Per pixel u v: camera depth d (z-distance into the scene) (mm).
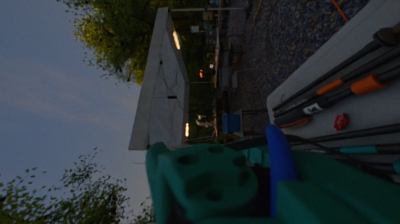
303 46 1205
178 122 4531
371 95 191
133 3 6869
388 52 158
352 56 198
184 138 4559
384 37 157
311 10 1095
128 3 6970
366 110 197
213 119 4449
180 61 4214
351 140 219
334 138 230
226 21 5645
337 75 240
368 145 182
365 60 197
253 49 2478
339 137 221
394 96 167
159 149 73
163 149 73
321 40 1006
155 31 2349
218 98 9764
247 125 2992
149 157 64
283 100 413
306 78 315
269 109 509
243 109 3288
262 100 2136
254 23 2377
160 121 3674
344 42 226
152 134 2495
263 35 2034
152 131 2572
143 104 1765
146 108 1739
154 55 2114
